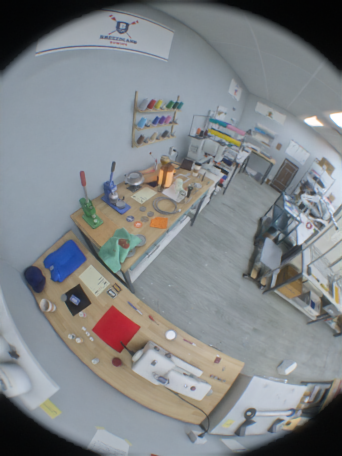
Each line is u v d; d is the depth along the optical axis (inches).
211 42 21.07
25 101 8.78
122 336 28.07
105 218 40.39
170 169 49.12
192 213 99.37
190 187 50.11
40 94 10.55
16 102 7.03
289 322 58.95
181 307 61.66
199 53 27.19
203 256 80.33
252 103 108.69
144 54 18.58
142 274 68.46
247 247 89.75
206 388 15.13
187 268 74.41
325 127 46.71
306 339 49.52
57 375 10.47
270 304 66.51
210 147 64.60
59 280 31.96
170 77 32.48
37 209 27.91
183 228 90.03
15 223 22.53
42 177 24.86
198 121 69.47
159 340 29.13
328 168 69.53
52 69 7.57
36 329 17.16
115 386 18.89
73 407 5.58
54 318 25.58
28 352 5.61
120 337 27.79
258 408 11.66
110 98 25.61
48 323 24.19
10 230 21.53
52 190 29.77
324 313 50.03
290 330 55.44
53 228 36.32
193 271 73.89
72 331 25.28
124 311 32.17
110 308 31.80
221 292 68.74
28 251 29.76
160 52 20.28
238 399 15.51
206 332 55.38
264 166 155.81
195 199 53.29
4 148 11.30
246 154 111.29
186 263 76.08
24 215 24.55
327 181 100.84
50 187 28.68
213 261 79.36
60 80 11.53
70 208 39.14
